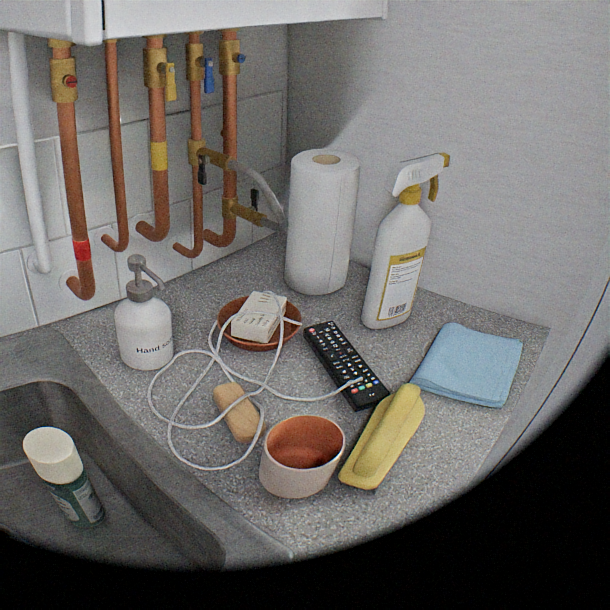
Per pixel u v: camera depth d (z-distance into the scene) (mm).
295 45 866
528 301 495
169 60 714
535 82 506
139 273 527
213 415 431
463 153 608
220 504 286
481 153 582
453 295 613
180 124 728
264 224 653
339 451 305
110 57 560
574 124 456
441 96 635
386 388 419
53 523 330
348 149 788
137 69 681
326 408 423
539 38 496
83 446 480
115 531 332
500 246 549
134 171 683
